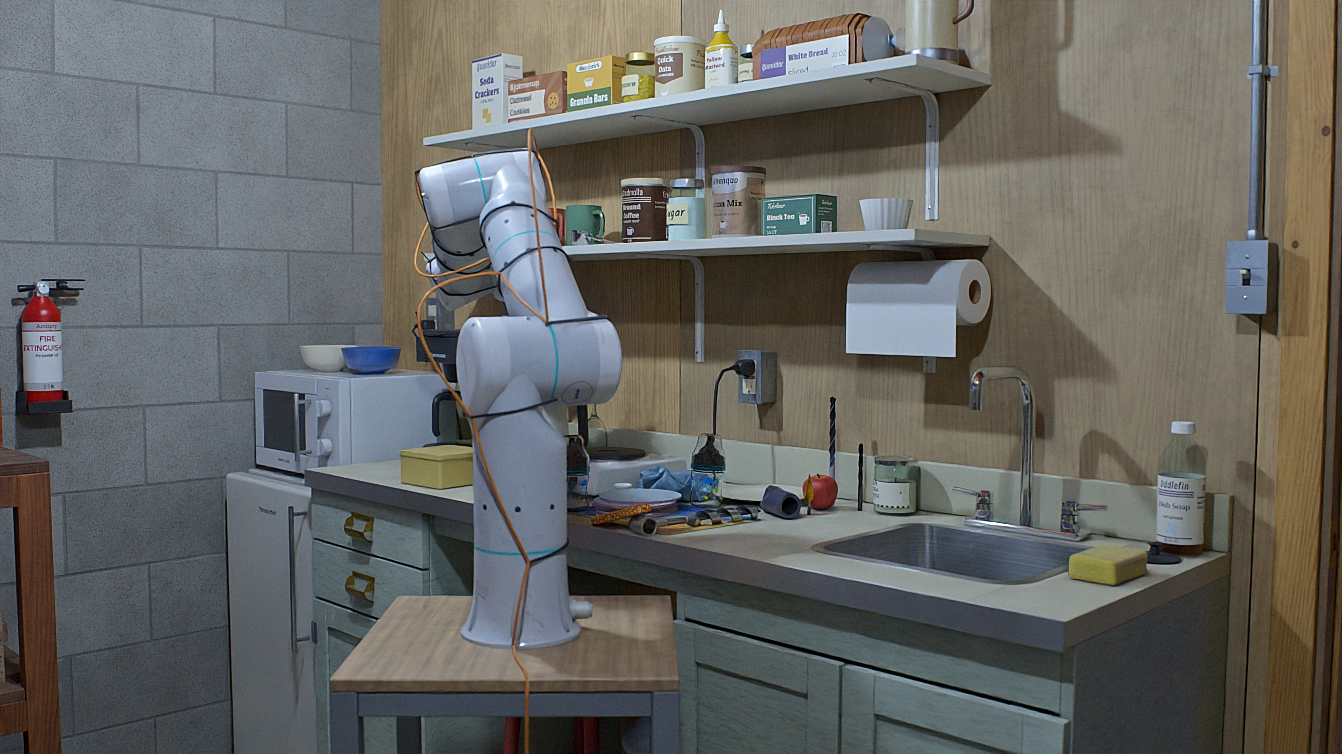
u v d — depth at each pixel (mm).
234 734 3108
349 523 2571
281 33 3203
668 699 1401
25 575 2340
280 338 3246
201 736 3131
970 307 2008
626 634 1588
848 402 2305
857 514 2133
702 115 2406
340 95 3340
